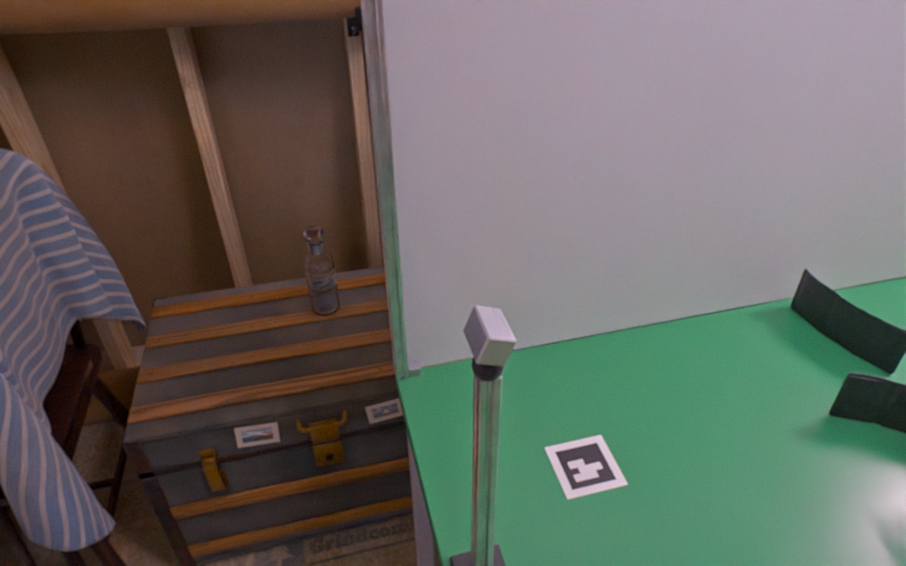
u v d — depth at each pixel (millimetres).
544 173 856
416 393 957
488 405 547
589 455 866
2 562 1539
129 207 1820
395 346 936
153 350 1445
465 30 717
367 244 1954
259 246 2023
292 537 1548
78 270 1293
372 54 685
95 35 1514
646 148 878
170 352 1440
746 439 891
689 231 991
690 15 781
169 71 1609
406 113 755
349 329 1511
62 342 1262
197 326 1514
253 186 1880
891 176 1044
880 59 900
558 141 834
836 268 1143
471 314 511
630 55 791
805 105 910
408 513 1618
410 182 809
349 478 1463
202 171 1807
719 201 972
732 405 942
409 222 843
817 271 1133
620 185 903
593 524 781
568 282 983
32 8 1230
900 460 865
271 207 1943
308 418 1330
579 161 861
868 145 989
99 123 1647
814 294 1069
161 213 1858
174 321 1528
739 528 779
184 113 1687
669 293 1060
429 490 819
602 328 1065
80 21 1268
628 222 946
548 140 829
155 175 1778
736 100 873
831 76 893
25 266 1139
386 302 1581
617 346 1046
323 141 1846
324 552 1560
